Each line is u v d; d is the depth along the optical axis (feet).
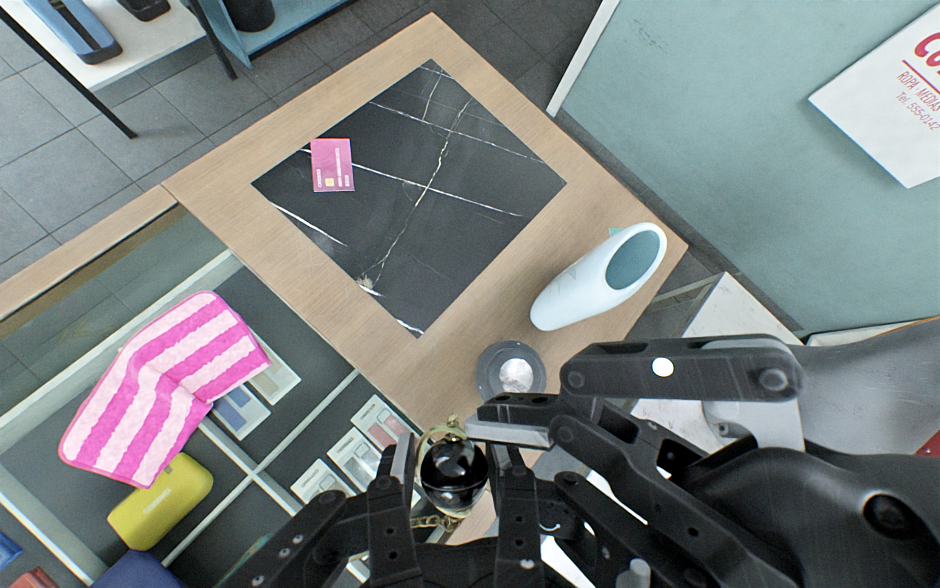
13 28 3.103
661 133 4.983
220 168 1.626
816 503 0.275
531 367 1.622
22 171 4.127
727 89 4.113
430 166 1.847
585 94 5.325
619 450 0.351
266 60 5.122
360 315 1.597
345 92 1.857
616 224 2.012
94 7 4.048
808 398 1.725
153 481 1.283
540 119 2.083
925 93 3.045
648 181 5.666
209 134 4.687
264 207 1.625
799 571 0.282
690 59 4.144
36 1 3.247
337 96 1.841
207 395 1.365
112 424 1.305
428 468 0.523
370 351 1.568
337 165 1.737
